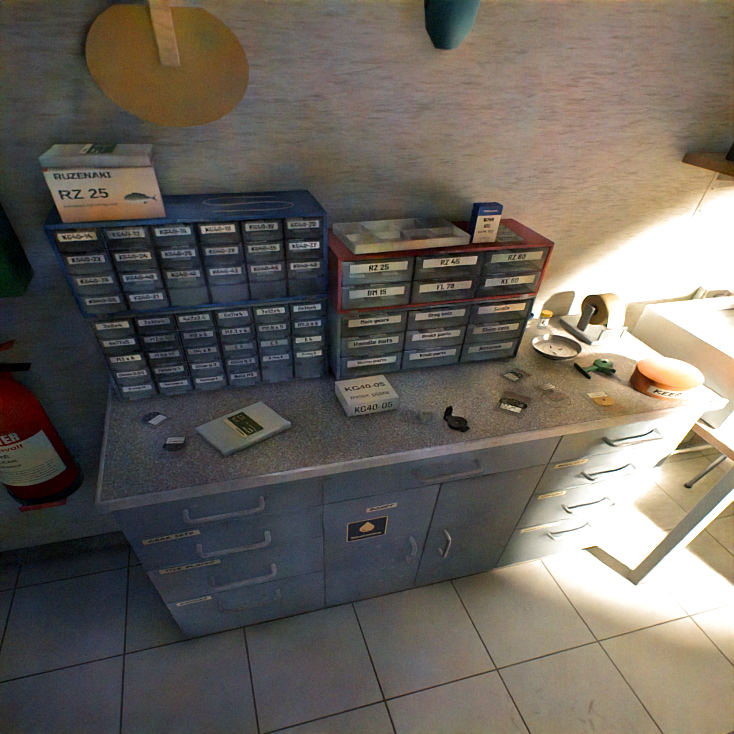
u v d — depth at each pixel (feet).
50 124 2.668
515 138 3.363
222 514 3.063
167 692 4.345
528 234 3.448
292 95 2.854
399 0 2.664
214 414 3.367
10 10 2.323
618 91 3.312
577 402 3.595
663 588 5.296
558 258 4.196
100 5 2.387
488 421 3.392
